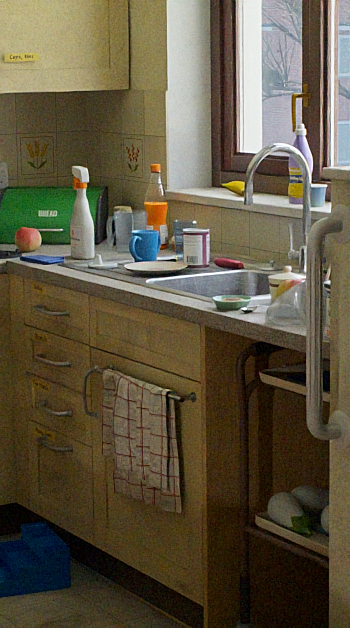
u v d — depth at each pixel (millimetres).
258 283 4279
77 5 4919
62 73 4916
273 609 3919
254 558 3865
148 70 4955
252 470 3824
